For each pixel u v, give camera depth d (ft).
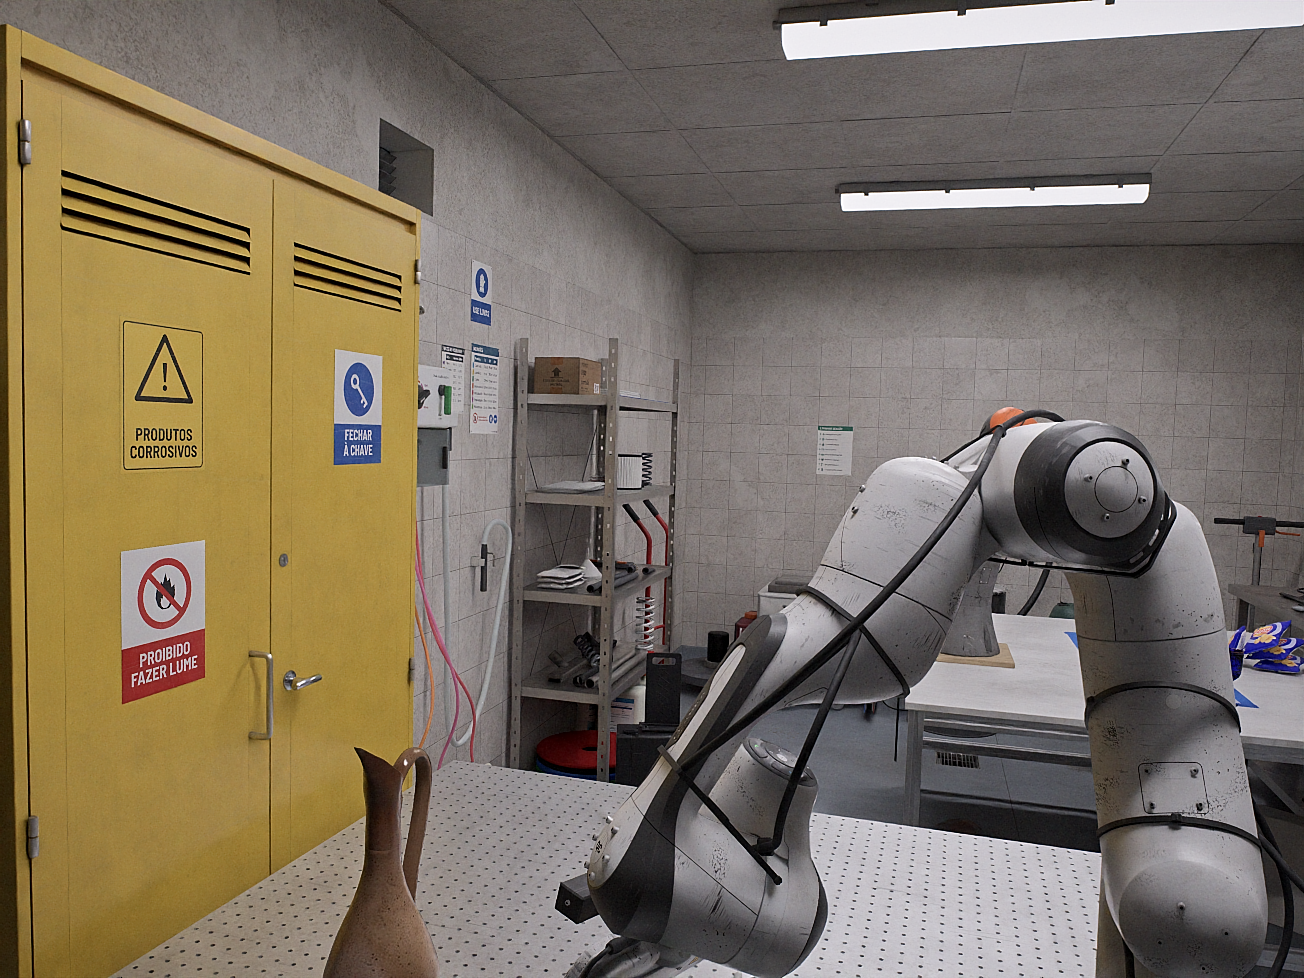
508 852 5.039
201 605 4.492
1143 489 2.181
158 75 6.044
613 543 11.254
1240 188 13.432
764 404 19.541
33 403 3.591
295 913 4.333
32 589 3.624
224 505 4.613
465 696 10.647
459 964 3.968
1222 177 12.923
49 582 3.695
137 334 4.050
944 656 10.092
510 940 4.185
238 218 4.607
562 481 12.512
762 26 8.658
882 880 4.850
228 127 4.509
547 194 12.190
